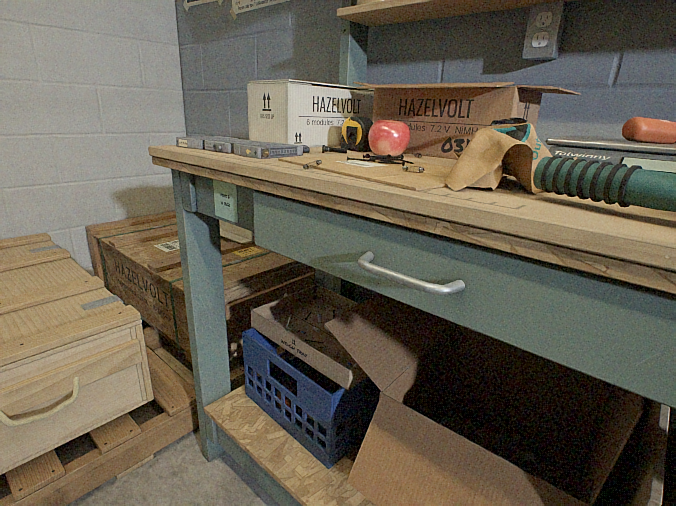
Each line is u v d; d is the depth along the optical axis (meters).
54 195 1.641
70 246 1.736
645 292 0.301
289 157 0.692
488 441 0.928
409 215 0.419
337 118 0.938
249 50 1.536
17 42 1.425
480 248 0.385
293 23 1.351
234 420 0.966
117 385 0.987
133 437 1.018
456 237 0.389
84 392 0.929
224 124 1.765
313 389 0.813
